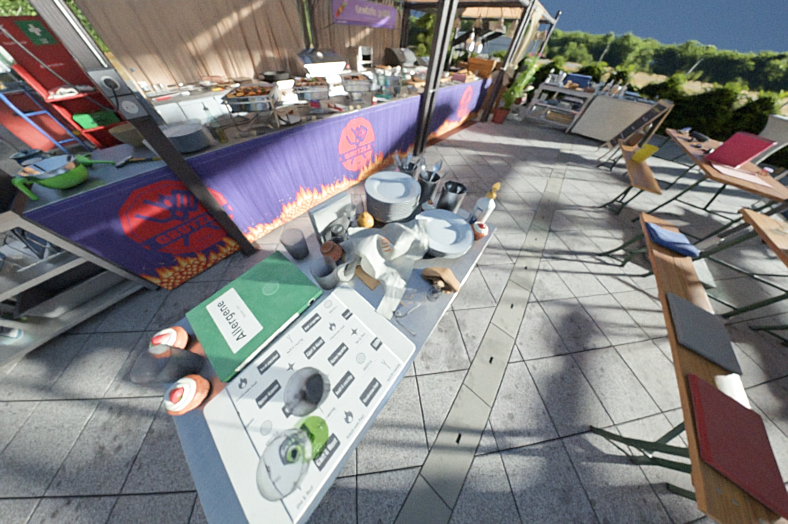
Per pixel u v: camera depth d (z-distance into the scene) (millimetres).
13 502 694
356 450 912
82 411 920
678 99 4500
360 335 493
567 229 2081
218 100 2378
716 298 1409
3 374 987
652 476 844
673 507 773
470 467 877
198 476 325
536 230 2045
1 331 942
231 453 337
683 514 757
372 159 2447
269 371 430
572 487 828
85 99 1872
